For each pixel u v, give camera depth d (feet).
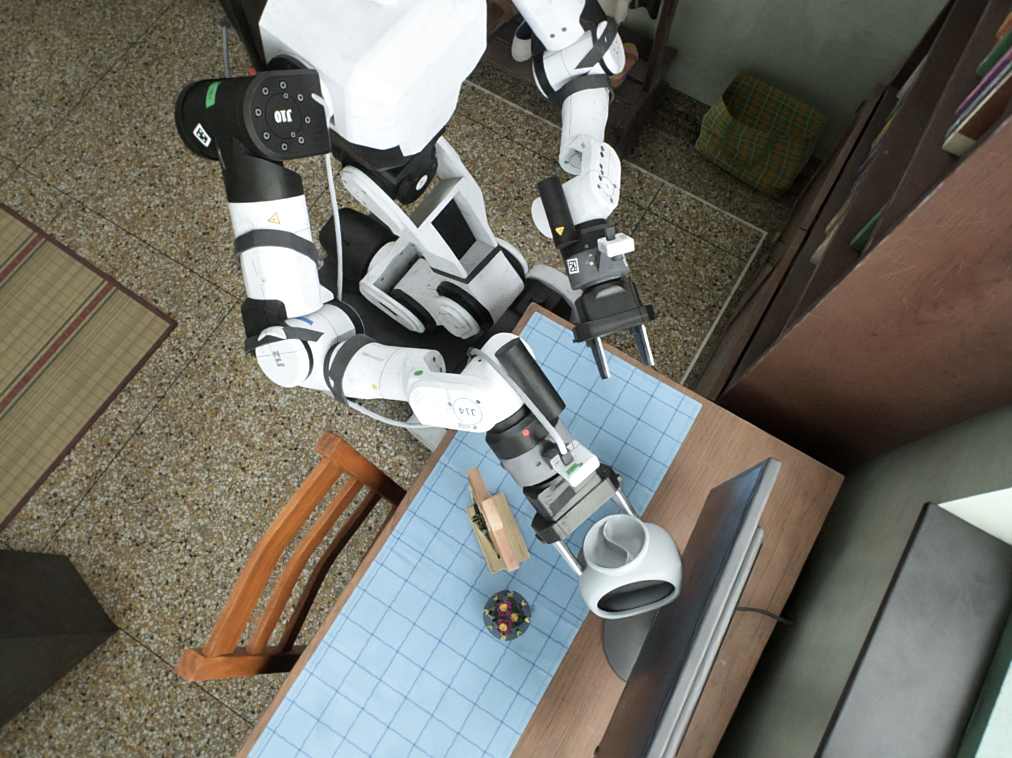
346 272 6.101
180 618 6.066
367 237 5.852
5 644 4.742
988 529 3.122
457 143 7.492
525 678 3.602
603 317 3.307
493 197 7.291
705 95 7.522
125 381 6.707
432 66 2.903
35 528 6.304
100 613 5.979
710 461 3.936
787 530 3.819
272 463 6.468
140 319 6.898
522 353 2.530
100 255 7.121
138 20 8.020
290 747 3.513
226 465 6.465
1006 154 1.981
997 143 1.968
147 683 5.910
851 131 5.327
